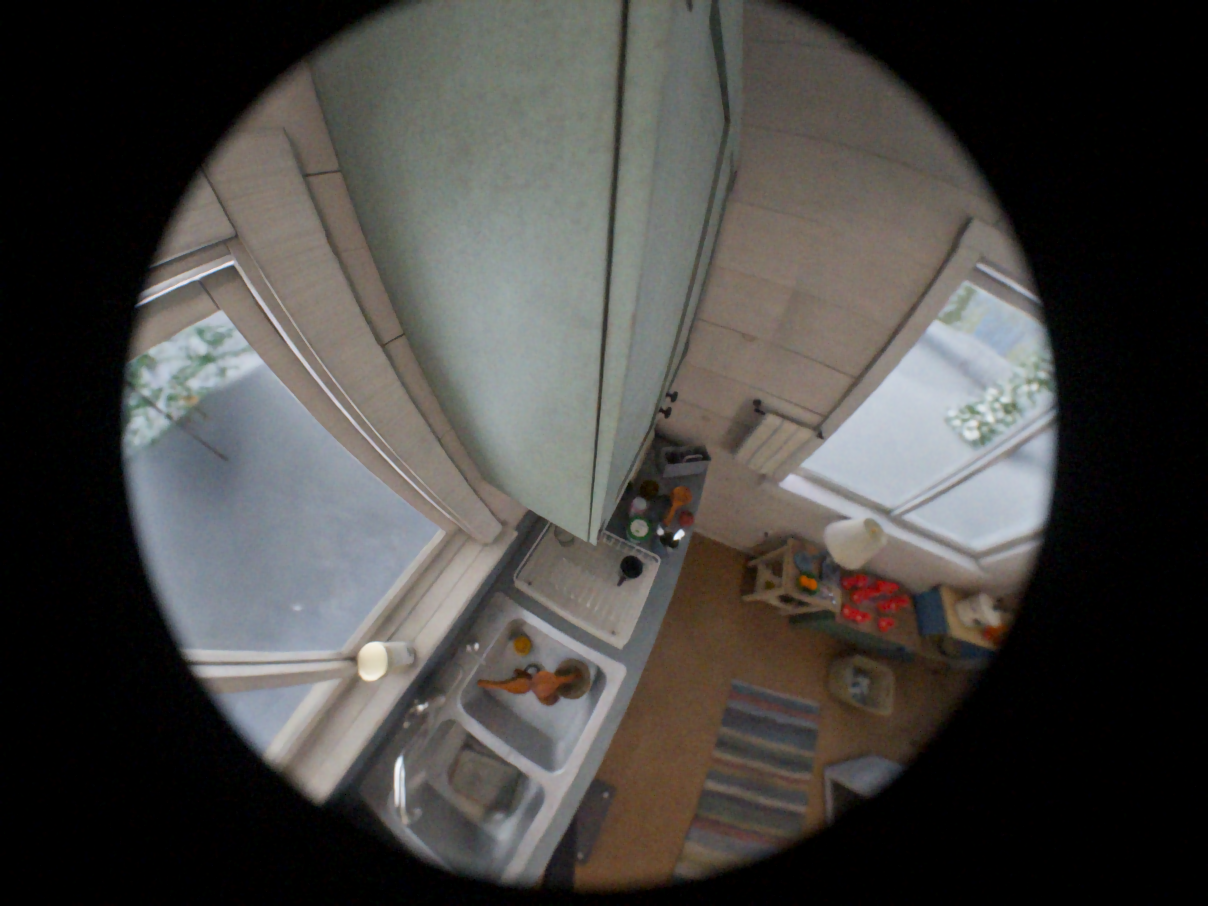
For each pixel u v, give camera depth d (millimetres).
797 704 921
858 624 895
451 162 103
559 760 456
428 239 153
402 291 217
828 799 502
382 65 65
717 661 1180
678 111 69
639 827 578
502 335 190
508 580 805
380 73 68
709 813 593
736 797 630
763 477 1114
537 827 299
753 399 903
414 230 152
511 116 76
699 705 1012
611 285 123
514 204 110
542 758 455
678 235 180
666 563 863
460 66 62
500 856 264
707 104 115
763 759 746
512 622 745
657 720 972
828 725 795
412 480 378
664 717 981
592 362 165
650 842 521
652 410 531
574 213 102
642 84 54
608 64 52
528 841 271
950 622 654
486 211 119
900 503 845
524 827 317
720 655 1203
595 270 120
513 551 860
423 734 372
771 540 1429
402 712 463
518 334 181
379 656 364
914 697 736
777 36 210
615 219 98
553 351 176
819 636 1186
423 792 368
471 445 436
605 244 107
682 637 1301
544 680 651
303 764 214
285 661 251
